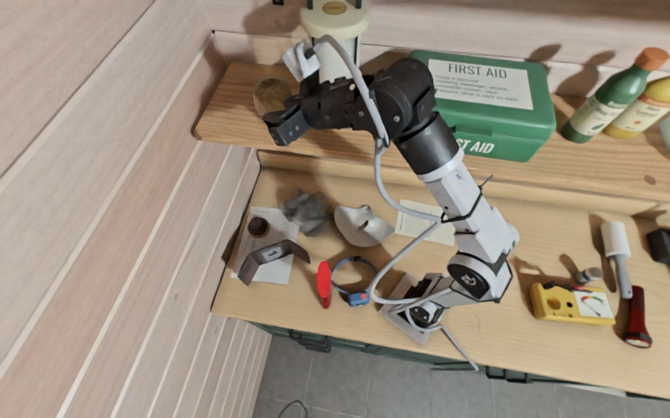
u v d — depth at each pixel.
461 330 0.757
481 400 1.419
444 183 0.330
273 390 1.449
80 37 0.358
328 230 0.899
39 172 0.334
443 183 0.330
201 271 0.728
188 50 0.560
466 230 0.362
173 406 0.690
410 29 0.560
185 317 0.686
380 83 0.283
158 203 0.538
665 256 0.808
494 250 0.362
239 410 1.191
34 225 0.337
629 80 0.444
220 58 0.675
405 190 0.966
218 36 0.641
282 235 0.892
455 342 0.730
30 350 0.353
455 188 0.333
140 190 0.490
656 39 0.506
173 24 0.511
